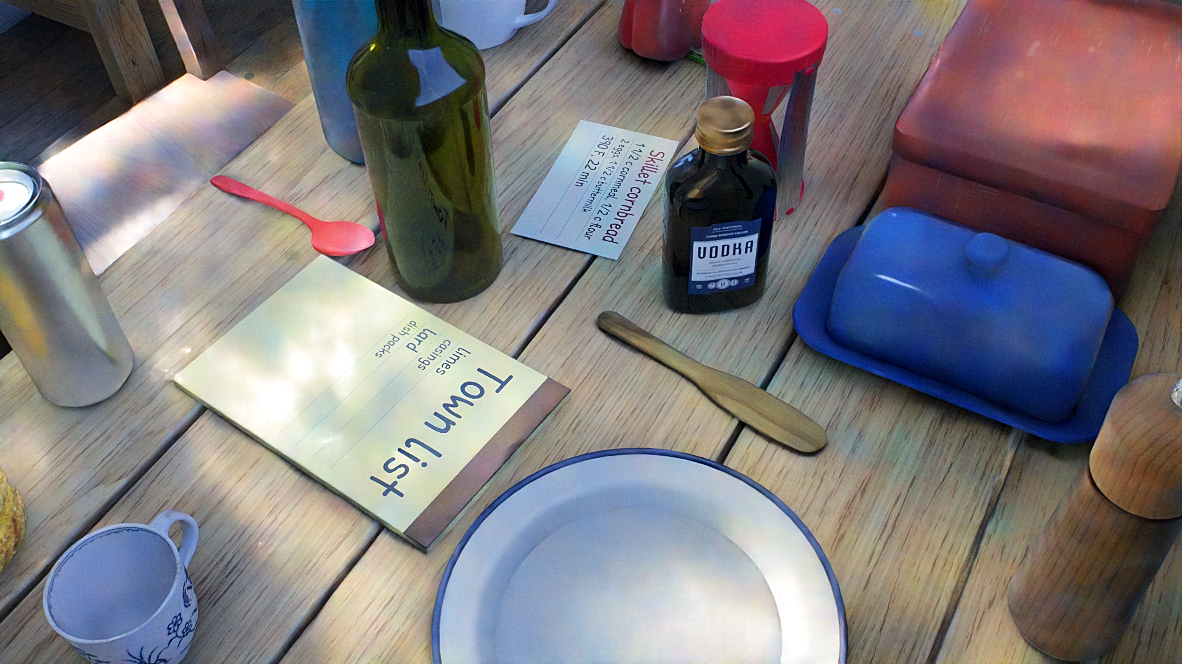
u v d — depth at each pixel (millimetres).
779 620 555
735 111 607
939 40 885
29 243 569
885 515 599
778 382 661
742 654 544
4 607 578
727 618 557
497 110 850
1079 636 520
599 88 856
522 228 752
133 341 697
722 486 594
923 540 588
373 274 730
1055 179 640
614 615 560
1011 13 755
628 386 662
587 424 644
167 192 1240
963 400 627
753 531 579
